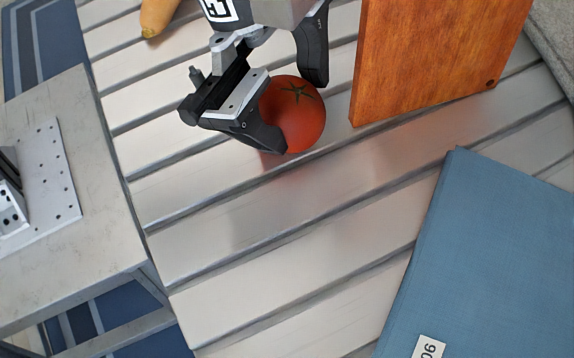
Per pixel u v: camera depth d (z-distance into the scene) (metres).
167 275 0.360
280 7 0.239
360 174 0.396
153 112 0.430
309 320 0.343
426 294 0.337
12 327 0.664
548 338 0.317
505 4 0.329
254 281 0.357
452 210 0.367
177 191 0.392
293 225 0.377
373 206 0.383
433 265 0.347
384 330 0.329
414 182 0.393
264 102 0.360
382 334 0.328
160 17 0.453
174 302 0.350
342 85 0.440
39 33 1.591
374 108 0.400
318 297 0.363
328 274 0.359
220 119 0.293
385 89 0.381
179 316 0.345
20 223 0.701
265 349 0.334
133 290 1.153
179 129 0.419
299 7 0.246
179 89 0.440
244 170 0.399
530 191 0.373
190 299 0.351
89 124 0.807
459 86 0.414
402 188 0.390
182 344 1.092
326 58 0.385
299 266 0.362
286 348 0.334
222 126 0.298
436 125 0.417
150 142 0.414
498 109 0.426
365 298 0.350
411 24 0.320
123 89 0.442
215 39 0.297
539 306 0.329
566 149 0.405
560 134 0.413
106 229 0.716
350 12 0.483
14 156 0.758
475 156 0.388
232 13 0.285
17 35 1.598
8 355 0.758
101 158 0.774
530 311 0.327
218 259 0.365
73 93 0.842
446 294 0.337
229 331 0.341
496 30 0.356
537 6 0.439
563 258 0.345
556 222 0.359
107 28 0.484
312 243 0.370
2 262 0.690
